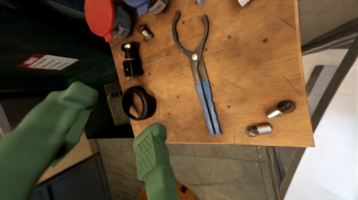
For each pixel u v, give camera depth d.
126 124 1.187
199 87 0.320
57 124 0.070
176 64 0.348
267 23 0.248
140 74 0.397
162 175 0.098
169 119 0.392
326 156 0.355
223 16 0.278
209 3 0.286
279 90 0.257
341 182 0.355
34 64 0.656
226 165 1.247
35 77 0.847
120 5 0.364
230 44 0.281
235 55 0.280
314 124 0.368
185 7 0.311
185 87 0.348
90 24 0.358
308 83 0.753
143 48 0.388
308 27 0.843
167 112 0.391
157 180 0.097
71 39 0.424
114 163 2.116
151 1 0.306
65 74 0.874
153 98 0.395
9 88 0.800
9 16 0.336
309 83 0.742
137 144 0.125
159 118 0.409
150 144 0.113
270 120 0.273
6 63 0.615
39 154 0.057
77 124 0.075
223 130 0.322
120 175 2.097
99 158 2.247
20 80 0.835
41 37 0.370
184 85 0.349
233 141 0.316
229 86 0.297
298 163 0.386
